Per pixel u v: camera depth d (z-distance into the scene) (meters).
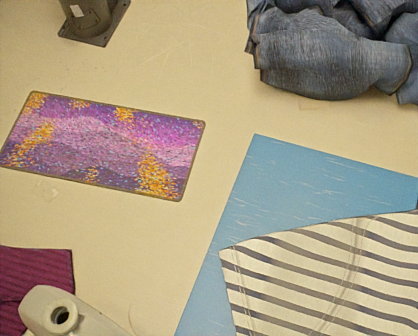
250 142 0.764
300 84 0.776
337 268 0.671
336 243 0.686
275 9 0.740
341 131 0.780
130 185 0.744
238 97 0.811
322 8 0.808
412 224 0.697
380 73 0.726
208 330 0.644
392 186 0.726
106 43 0.860
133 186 0.743
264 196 0.723
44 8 0.904
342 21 0.802
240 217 0.710
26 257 0.684
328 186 0.728
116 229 0.717
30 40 0.872
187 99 0.812
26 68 0.846
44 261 0.683
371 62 0.715
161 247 0.704
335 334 0.634
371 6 0.778
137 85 0.826
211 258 0.685
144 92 0.819
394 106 0.798
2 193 0.745
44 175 0.754
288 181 0.733
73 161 0.764
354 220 0.702
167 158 0.762
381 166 0.752
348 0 0.813
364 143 0.770
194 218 0.722
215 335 0.641
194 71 0.836
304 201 0.719
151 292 0.677
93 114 0.800
